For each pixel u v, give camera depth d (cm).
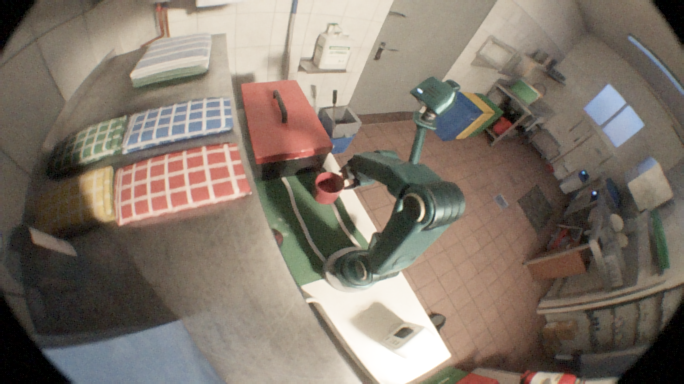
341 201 69.0
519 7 107.8
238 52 101.4
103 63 27.2
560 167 290.9
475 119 215.8
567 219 207.5
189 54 29.9
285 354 12.7
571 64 209.1
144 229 16.0
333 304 49.2
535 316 129.4
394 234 26.8
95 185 14.6
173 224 17.4
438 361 40.5
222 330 12.7
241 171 21.1
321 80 149.6
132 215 14.9
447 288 141.2
